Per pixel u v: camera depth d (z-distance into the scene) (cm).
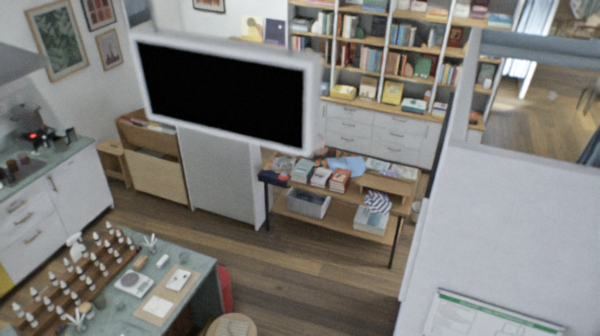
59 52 409.2
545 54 213.0
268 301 359.3
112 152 457.0
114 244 275.8
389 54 463.3
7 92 372.7
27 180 344.6
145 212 449.1
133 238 292.7
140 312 244.0
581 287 137.1
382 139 507.0
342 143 533.0
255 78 57.6
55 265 388.5
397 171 384.7
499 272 146.7
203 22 564.9
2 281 345.7
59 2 395.9
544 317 150.1
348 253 405.0
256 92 58.9
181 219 440.9
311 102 56.4
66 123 438.7
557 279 139.0
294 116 58.6
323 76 538.6
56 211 380.2
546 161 121.3
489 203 133.0
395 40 451.7
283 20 518.0
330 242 416.6
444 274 157.2
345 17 459.2
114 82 487.6
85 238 416.9
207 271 269.7
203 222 437.7
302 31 487.4
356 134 517.4
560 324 149.1
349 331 337.0
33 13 375.7
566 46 211.6
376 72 480.2
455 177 132.5
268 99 58.7
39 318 230.4
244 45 57.7
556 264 135.9
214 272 282.7
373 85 497.3
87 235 420.3
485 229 139.0
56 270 383.7
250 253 403.5
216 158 391.2
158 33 61.4
